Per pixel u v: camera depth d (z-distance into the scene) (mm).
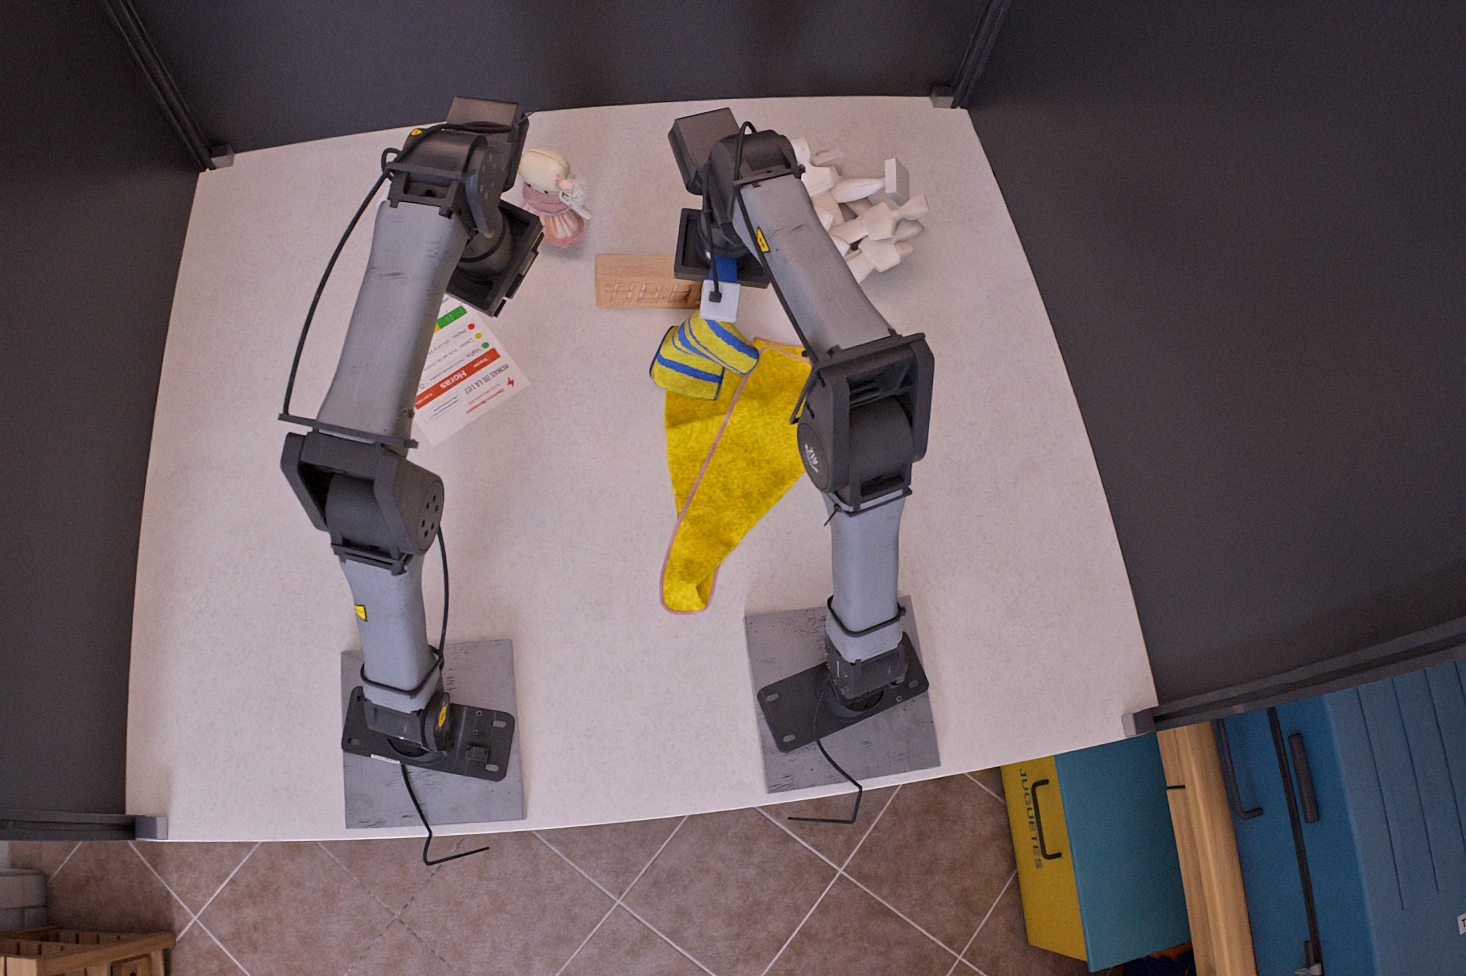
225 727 899
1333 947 676
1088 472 1026
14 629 711
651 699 921
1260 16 612
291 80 1106
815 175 1096
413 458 1026
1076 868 1276
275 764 886
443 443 1033
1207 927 888
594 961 1503
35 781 704
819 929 1526
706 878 1566
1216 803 881
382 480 530
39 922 1455
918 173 1206
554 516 999
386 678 718
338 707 912
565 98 1223
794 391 1051
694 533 982
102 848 1548
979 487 1017
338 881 1549
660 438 1038
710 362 1064
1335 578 624
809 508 1005
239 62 1056
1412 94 472
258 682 920
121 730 881
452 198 553
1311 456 647
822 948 1512
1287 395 671
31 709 719
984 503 1009
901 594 967
